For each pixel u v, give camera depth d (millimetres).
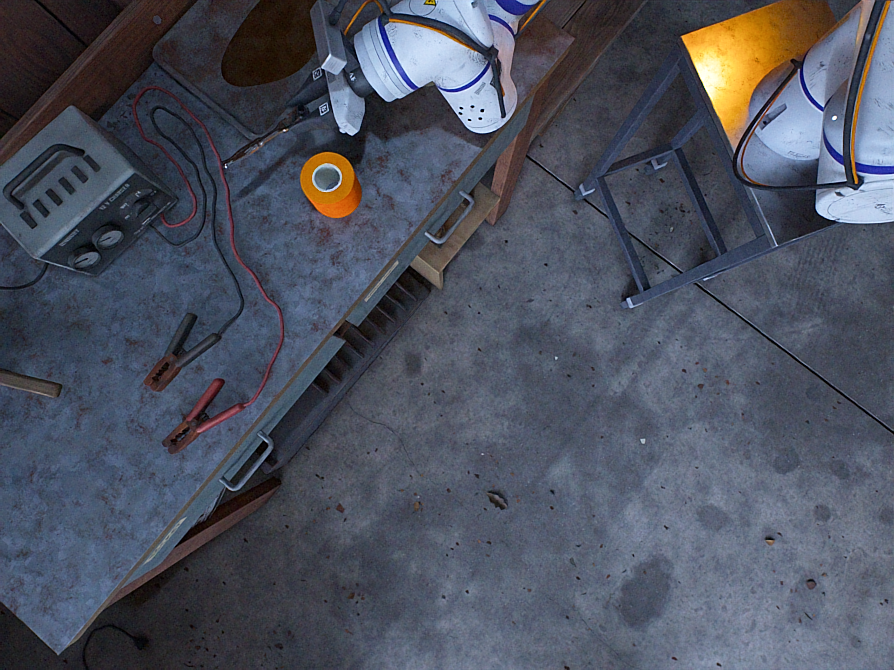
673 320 1724
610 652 1602
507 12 698
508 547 1642
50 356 820
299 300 828
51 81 866
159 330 824
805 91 832
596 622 1613
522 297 1737
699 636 1606
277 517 1658
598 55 1389
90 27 860
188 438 782
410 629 1615
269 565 1641
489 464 1673
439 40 599
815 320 1721
